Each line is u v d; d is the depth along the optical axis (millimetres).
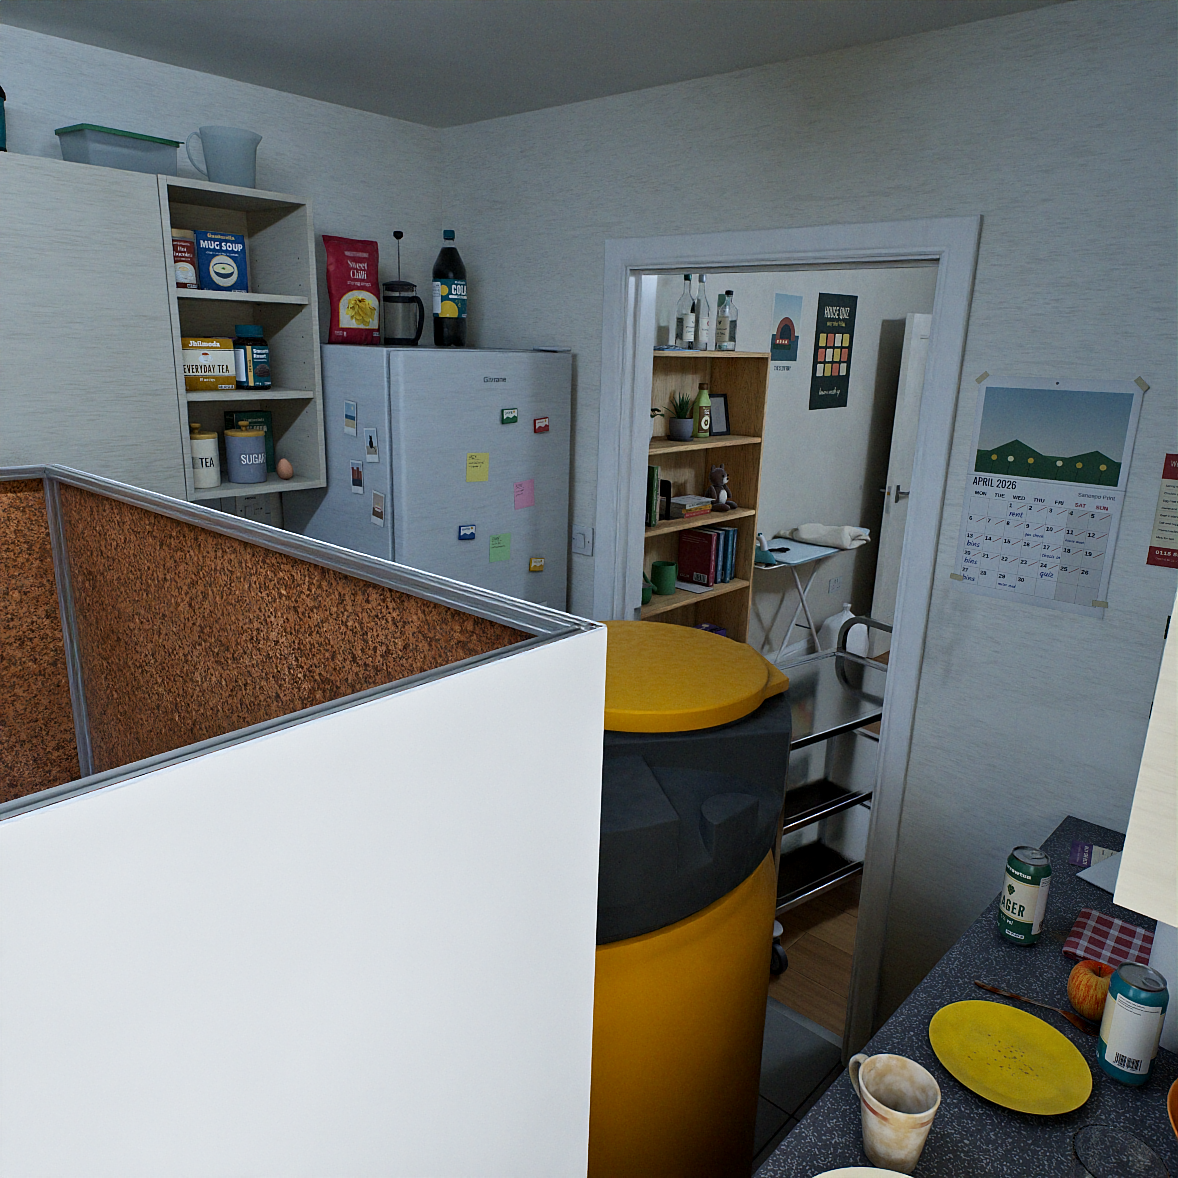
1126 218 1677
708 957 1434
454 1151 791
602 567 2697
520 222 2704
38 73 2079
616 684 1595
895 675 2125
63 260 1905
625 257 2444
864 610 5878
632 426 2601
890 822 2197
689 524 3728
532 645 755
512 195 2707
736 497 4133
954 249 1870
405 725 652
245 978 592
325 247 2438
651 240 2374
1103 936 1504
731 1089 1560
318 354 2365
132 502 1377
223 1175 611
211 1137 598
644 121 2347
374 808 646
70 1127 524
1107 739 1852
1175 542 1711
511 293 2781
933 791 2127
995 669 1980
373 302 2556
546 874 812
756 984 1574
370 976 675
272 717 1250
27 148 2091
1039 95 1737
